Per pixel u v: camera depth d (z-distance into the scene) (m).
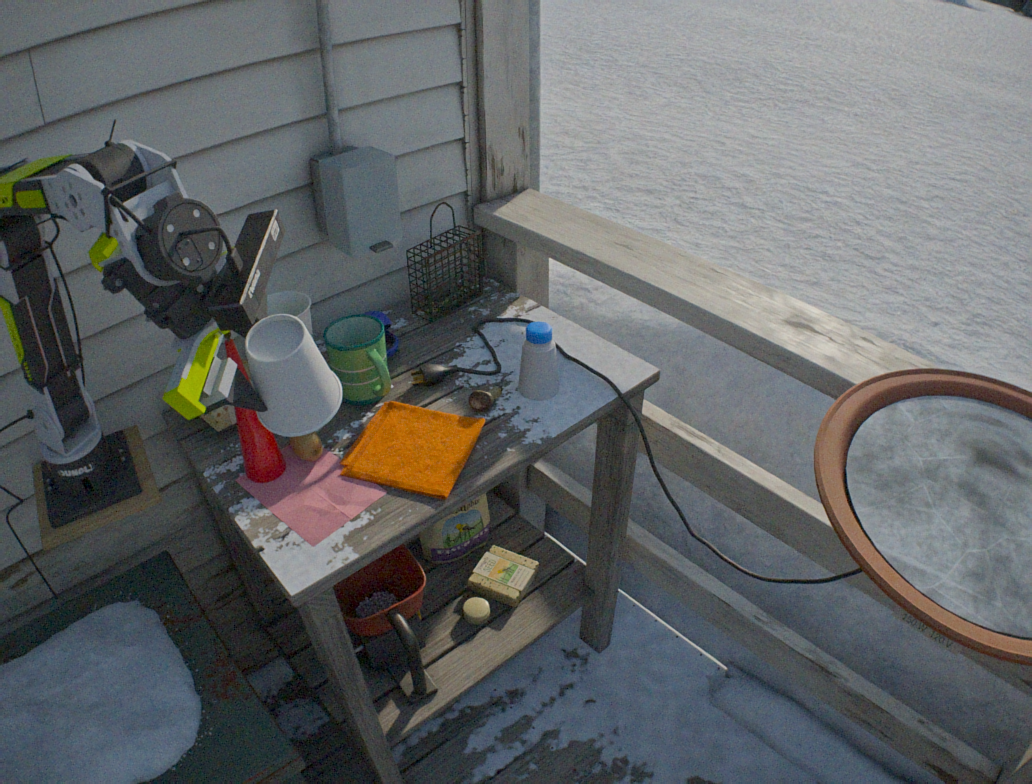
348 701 0.952
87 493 0.851
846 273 2.370
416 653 1.130
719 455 1.178
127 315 0.949
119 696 0.796
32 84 0.717
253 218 0.589
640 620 1.621
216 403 0.581
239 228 1.030
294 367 0.615
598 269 1.132
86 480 0.871
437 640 1.344
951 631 0.464
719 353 1.618
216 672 0.875
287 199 1.071
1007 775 0.876
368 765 1.168
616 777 1.293
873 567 0.524
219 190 0.976
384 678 1.268
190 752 0.769
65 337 0.744
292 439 0.932
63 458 0.808
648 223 2.705
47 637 0.888
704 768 1.296
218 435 0.996
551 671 1.512
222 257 0.657
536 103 1.345
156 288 0.543
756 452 1.467
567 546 1.803
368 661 1.258
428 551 1.485
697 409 1.587
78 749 0.719
